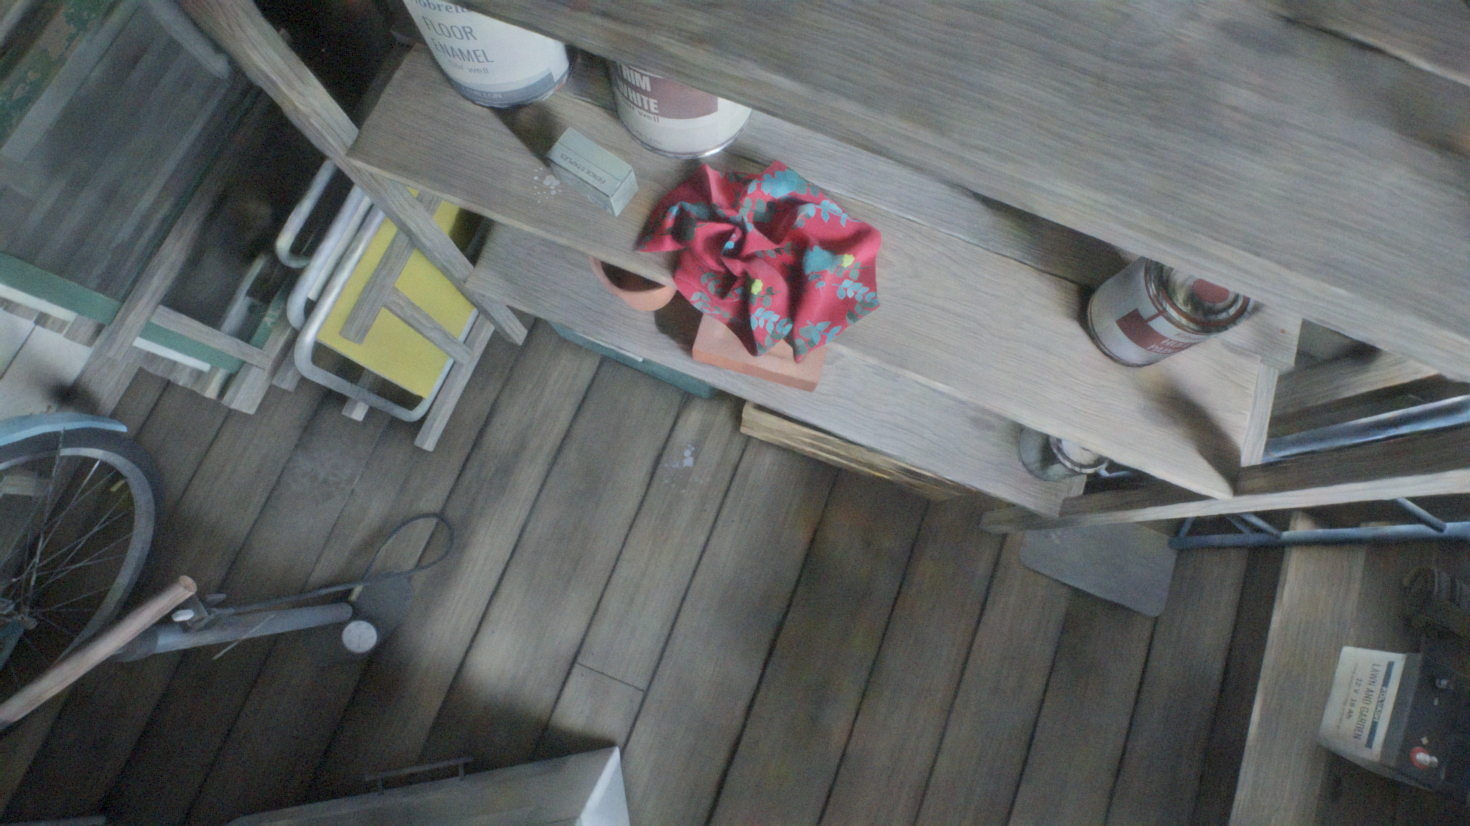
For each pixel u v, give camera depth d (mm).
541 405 1495
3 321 1262
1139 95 391
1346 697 1148
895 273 770
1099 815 1327
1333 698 1170
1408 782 1076
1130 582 1432
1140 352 713
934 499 1444
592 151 741
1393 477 541
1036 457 1070
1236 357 759
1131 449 730
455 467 1456
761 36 392
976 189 423
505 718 1340
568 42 441
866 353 747
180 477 1432
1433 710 1036
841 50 391
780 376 1103
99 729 1307
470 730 1332
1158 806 1334
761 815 1312
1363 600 1227
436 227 1029
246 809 1283
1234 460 730
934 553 1443
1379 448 564
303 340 980
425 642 1369
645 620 1394
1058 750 1355
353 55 1493
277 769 1302
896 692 1374
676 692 1362
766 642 1390
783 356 1102
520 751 1326
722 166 796
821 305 750
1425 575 1220
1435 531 883
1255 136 387
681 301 1179
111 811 1272
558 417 1489
